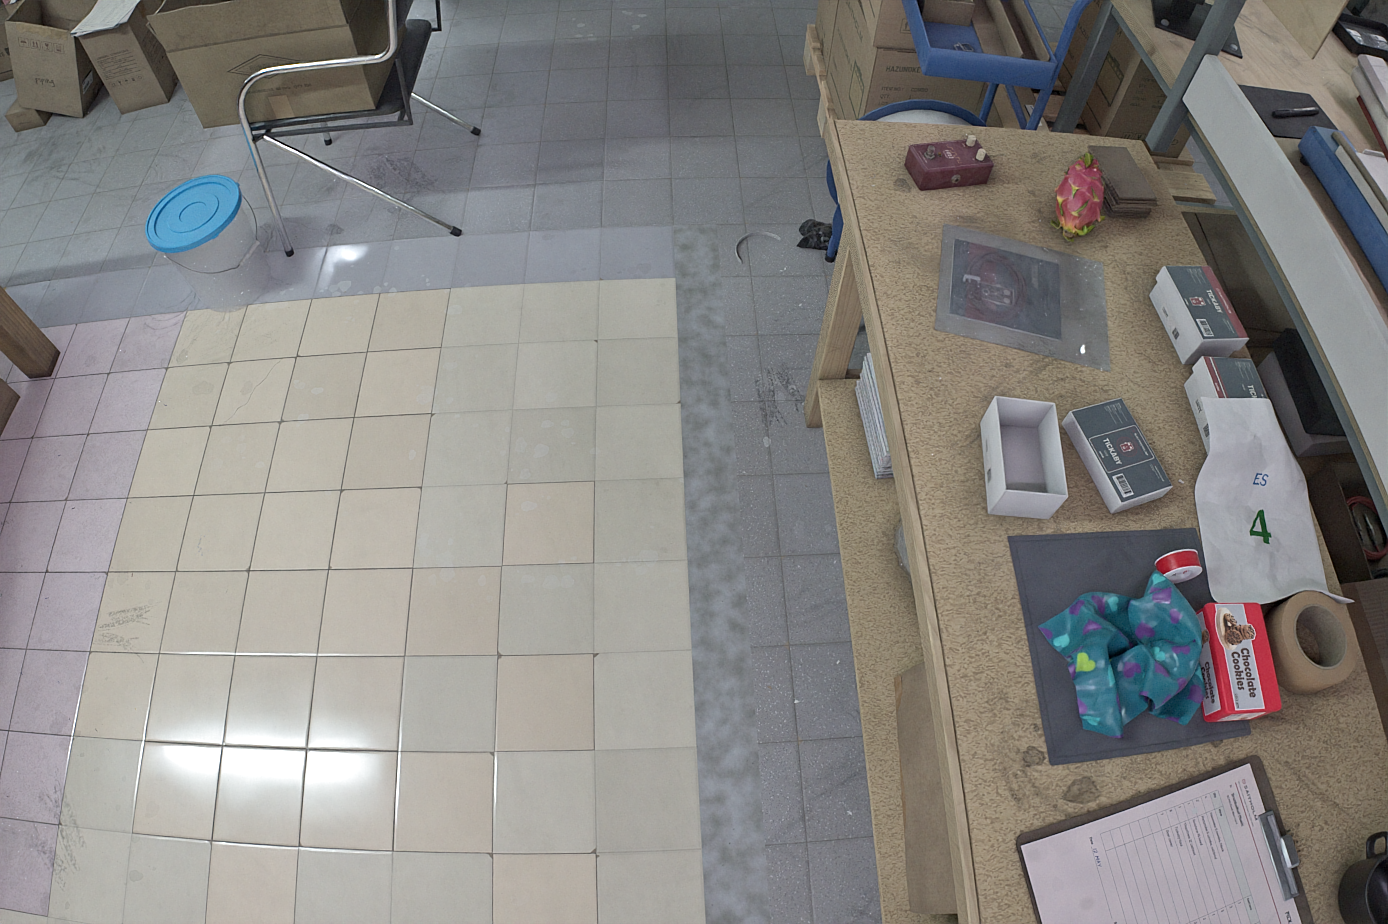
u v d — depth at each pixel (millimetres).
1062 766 791
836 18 2142
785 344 2035
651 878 1446
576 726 1579
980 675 837
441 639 1652
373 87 1775
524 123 2431
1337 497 1462
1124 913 714
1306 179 1156
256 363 1972
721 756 1561
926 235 1137
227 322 2036
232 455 1841
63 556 1694
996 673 838
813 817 1508
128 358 1976
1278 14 980
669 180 2311
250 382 1943
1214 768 787
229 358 1979
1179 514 935
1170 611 799
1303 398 1574
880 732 1394
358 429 1885
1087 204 1105
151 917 1338
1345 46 1419
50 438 1849
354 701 1580
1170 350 1058
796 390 1970
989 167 1168
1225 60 1317
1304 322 1031
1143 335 1068
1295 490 942
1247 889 720
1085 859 740
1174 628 800
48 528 1727
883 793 1343
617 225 2217
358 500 1796
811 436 1910
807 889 1443
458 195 2269
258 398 1921
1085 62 1629
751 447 1891
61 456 1825
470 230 2200
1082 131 2308
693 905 1424
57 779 1448
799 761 1560
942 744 814
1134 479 923
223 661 1602
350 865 1425
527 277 2119
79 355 1980
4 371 1952
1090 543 912
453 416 1908
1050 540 912
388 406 1917
